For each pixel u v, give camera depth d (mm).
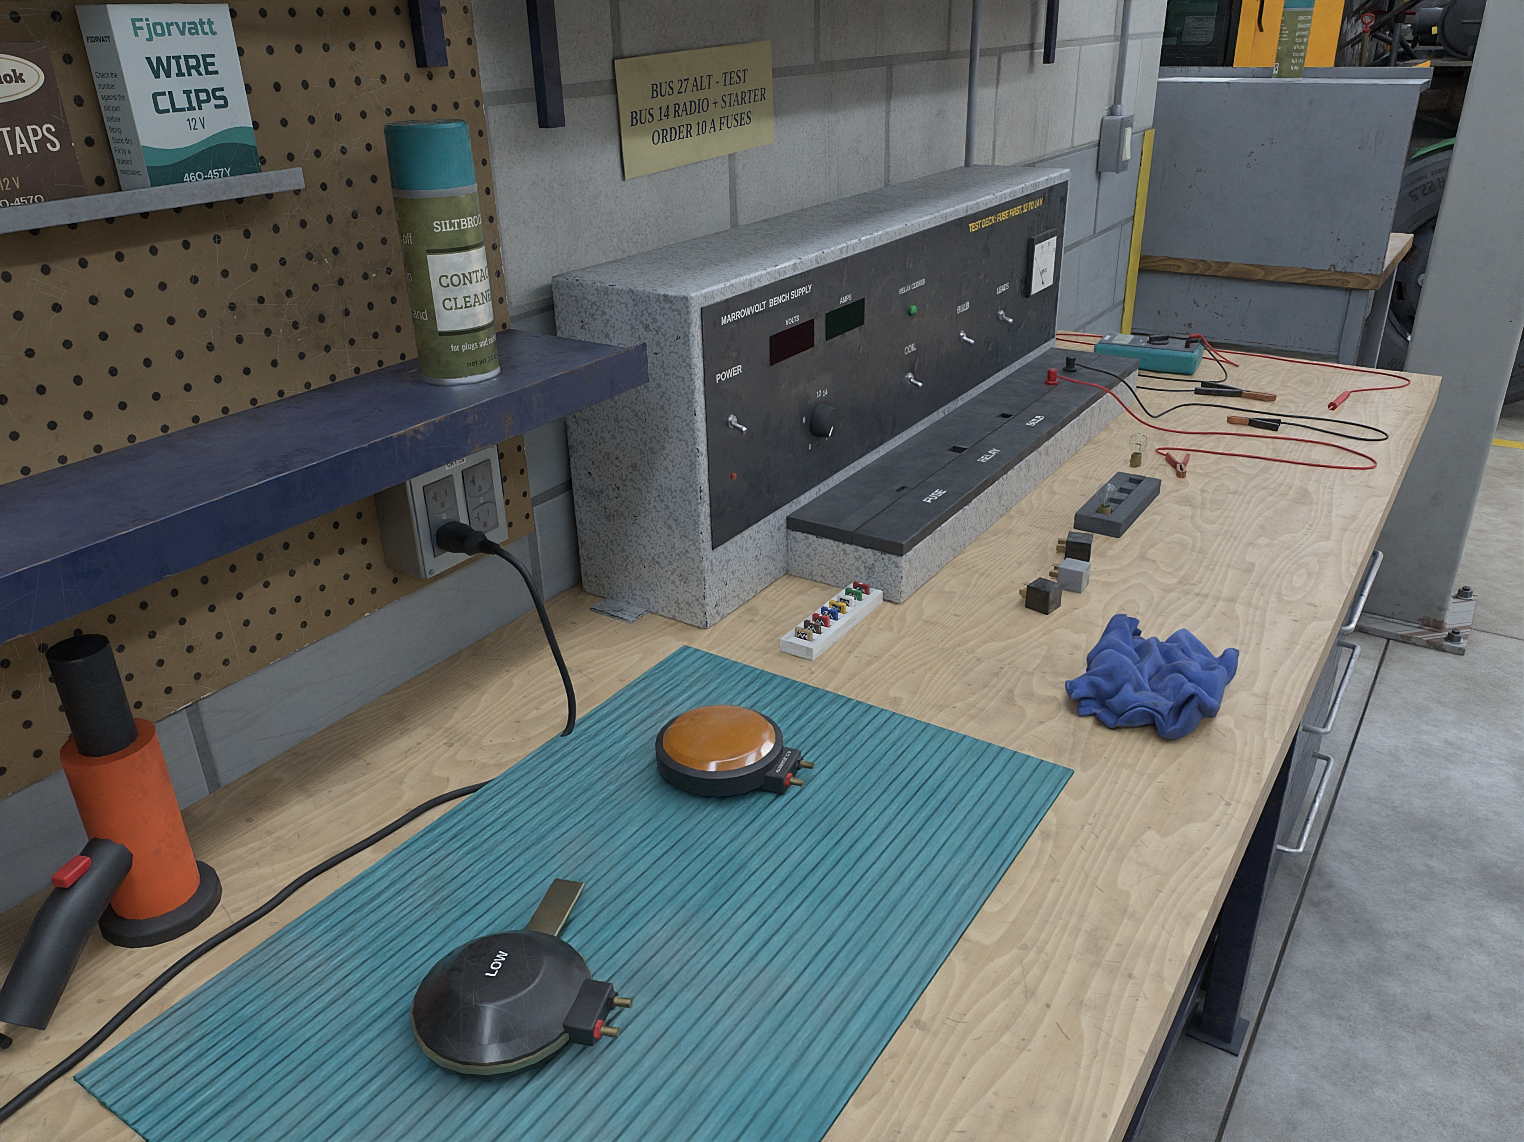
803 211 1501
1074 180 2424
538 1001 715
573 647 1203
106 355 815
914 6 1701
